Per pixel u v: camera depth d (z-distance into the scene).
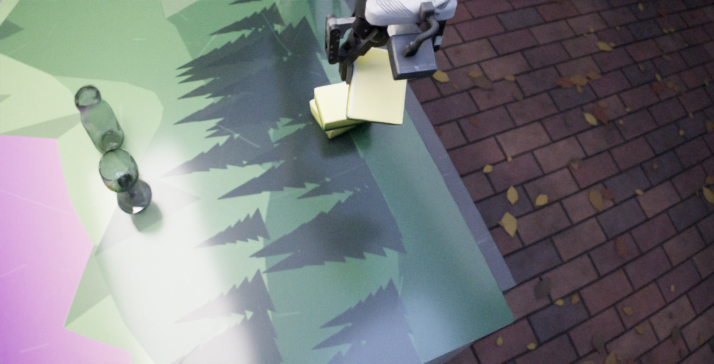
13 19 1.049
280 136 0.966
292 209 0.907
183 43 1.042
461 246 0.903
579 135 2.080
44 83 0.978
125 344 0.781
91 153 0.920
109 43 1.031
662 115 2.175
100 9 1.071
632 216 1.942
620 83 2.226
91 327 0.786
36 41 1.024
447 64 2.174
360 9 0.600
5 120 0.934
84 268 0.827
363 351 0.814
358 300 0.849
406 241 0.899
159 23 1.061
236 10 1.089
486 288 0.874
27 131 0.928
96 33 1.041
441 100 2.092
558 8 2.389
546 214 1.917
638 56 2.313
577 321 1.747
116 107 0.966
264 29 1.070
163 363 0.776
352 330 0.827
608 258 1.858
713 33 2.473
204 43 1.045
